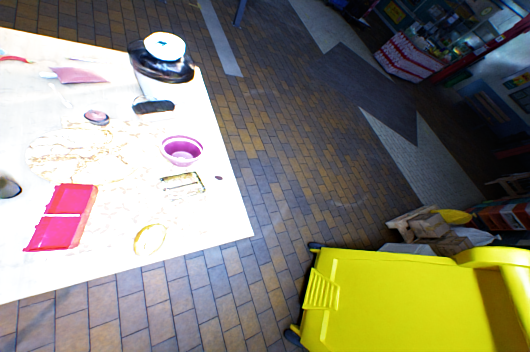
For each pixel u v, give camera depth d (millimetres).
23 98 579
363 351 829
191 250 585
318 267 1356
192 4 2632
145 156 656
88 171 510
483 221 2920
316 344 1010
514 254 553
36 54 656
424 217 2149
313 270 1338
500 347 552
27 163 480
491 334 579
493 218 2825
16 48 637
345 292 1077
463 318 646
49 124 577
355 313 958
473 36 8370
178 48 625
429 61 5176
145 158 653
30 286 419
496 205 3126
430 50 4880
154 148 682
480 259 606
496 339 566
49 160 488
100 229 515
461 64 6605
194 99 869
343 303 1046
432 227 2008
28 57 641
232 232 665
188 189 667
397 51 4943
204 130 814
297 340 1132
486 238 2120
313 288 1245
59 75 635
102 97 687
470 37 8450
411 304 790
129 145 596
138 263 517
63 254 463
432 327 696
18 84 591
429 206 2645
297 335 1204
